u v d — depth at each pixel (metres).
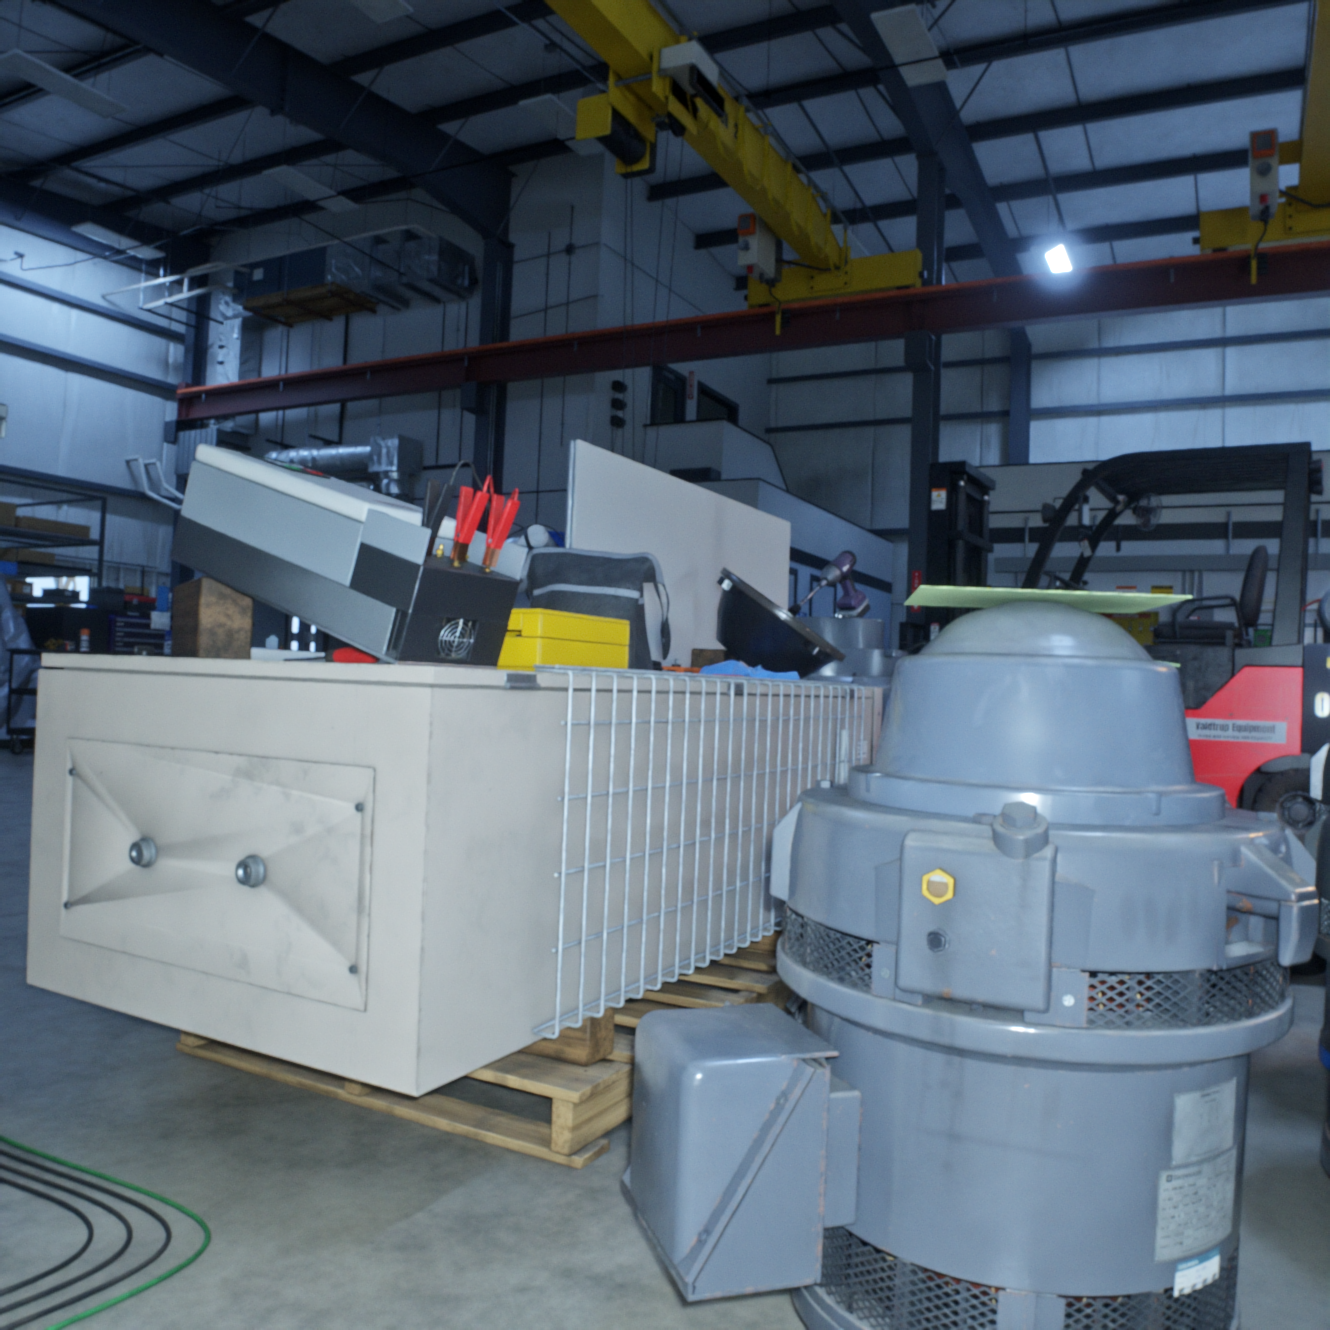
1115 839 0.983
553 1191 1.631
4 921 3.133
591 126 8.458
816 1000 1.120
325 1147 1.745
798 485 19.465
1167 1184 1.008
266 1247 1.422
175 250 17.538
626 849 1.906
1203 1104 1.026
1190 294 10.601
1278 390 15.973
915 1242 1.051
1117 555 11.402
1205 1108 1.027
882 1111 1.085
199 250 17.953
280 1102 1.921
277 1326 1.245
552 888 1.703
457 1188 1.626
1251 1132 1.930
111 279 17.016
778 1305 1.341
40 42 11.596
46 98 12.987
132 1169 1.623
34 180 15.062
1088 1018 0.970
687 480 14.177
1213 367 16.371
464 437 15.458
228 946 1.595
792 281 12.491
